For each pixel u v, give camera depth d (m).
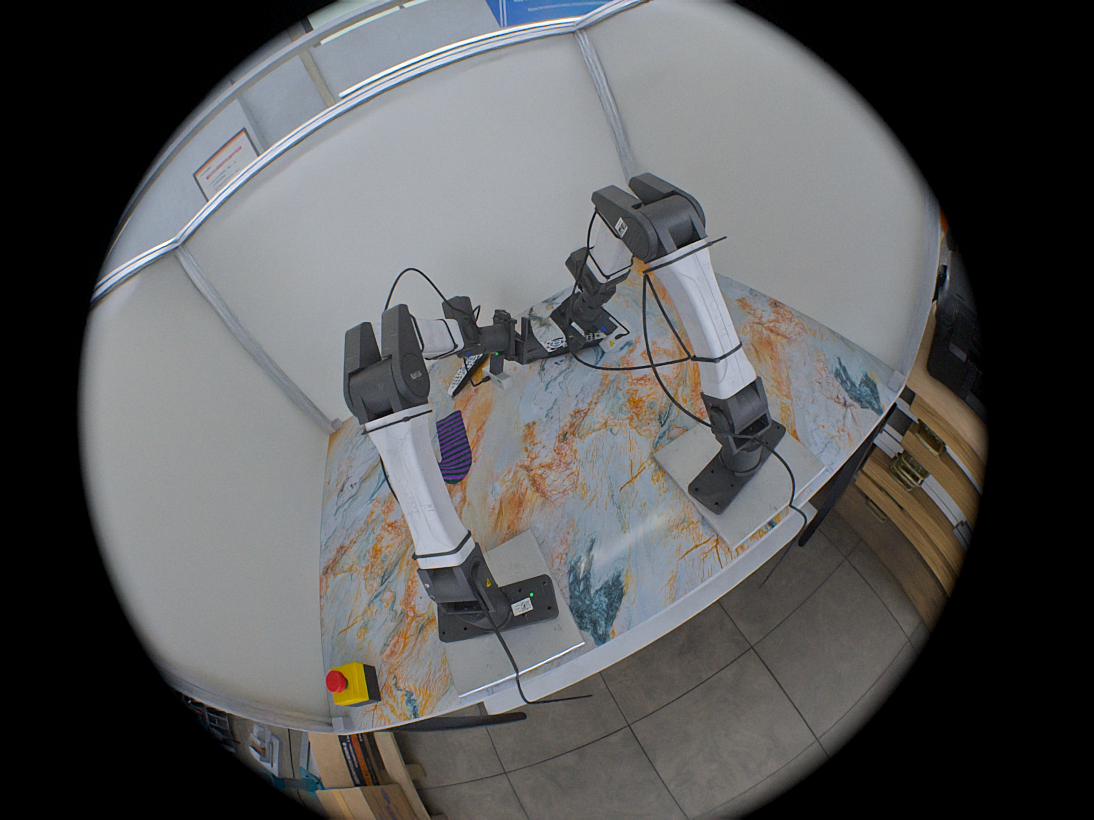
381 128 0.650
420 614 0.535
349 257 0.818
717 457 0.514
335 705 0.439
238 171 1.731
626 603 0.442
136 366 0.375
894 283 0.384
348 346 0.399
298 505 0.739
